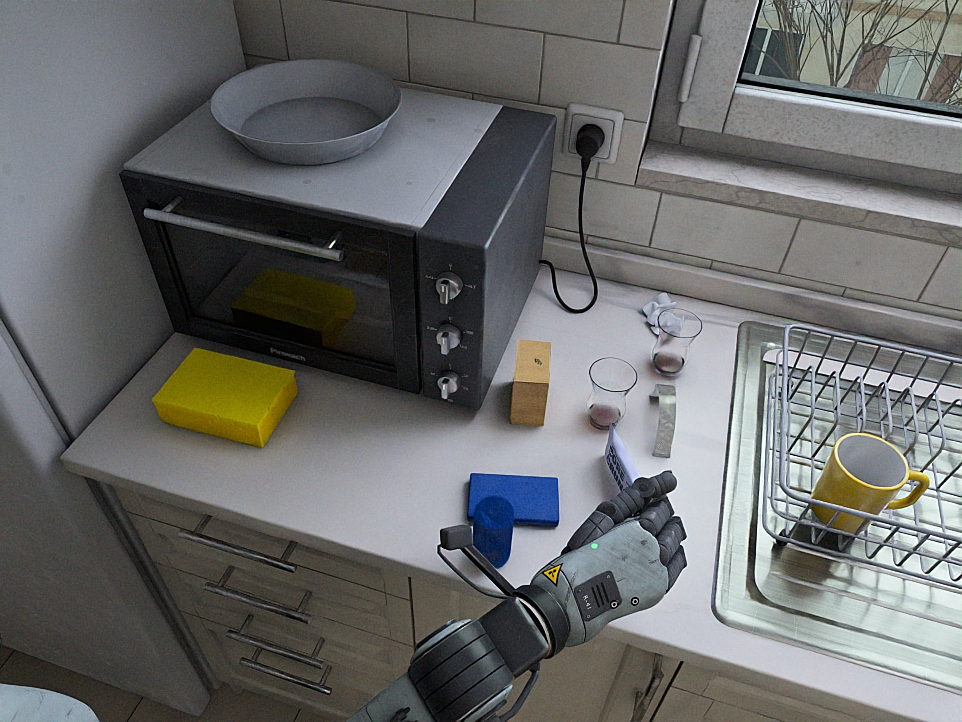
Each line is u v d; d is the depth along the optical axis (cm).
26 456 91.3
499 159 93.5
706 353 110.8
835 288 113.7
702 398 104.1
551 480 91.4
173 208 87.0
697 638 79.0
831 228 107.4
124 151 93.8
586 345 111.1
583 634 66.0
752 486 93.2
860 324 113.8
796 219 108.1
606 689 101.2
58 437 94.6
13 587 129.7
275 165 90.6
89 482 103.9
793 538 88.7
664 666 90.2
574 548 68.3
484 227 82.6
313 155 88.7
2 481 98.7
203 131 96.1
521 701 60.8
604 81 103.0
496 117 101.6
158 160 90.6
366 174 89.8
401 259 84.3
